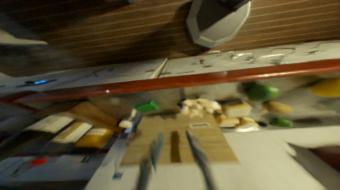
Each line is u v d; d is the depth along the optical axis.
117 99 0.311
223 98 0.326
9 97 0.267
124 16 0.703
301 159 0.386
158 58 0.994
